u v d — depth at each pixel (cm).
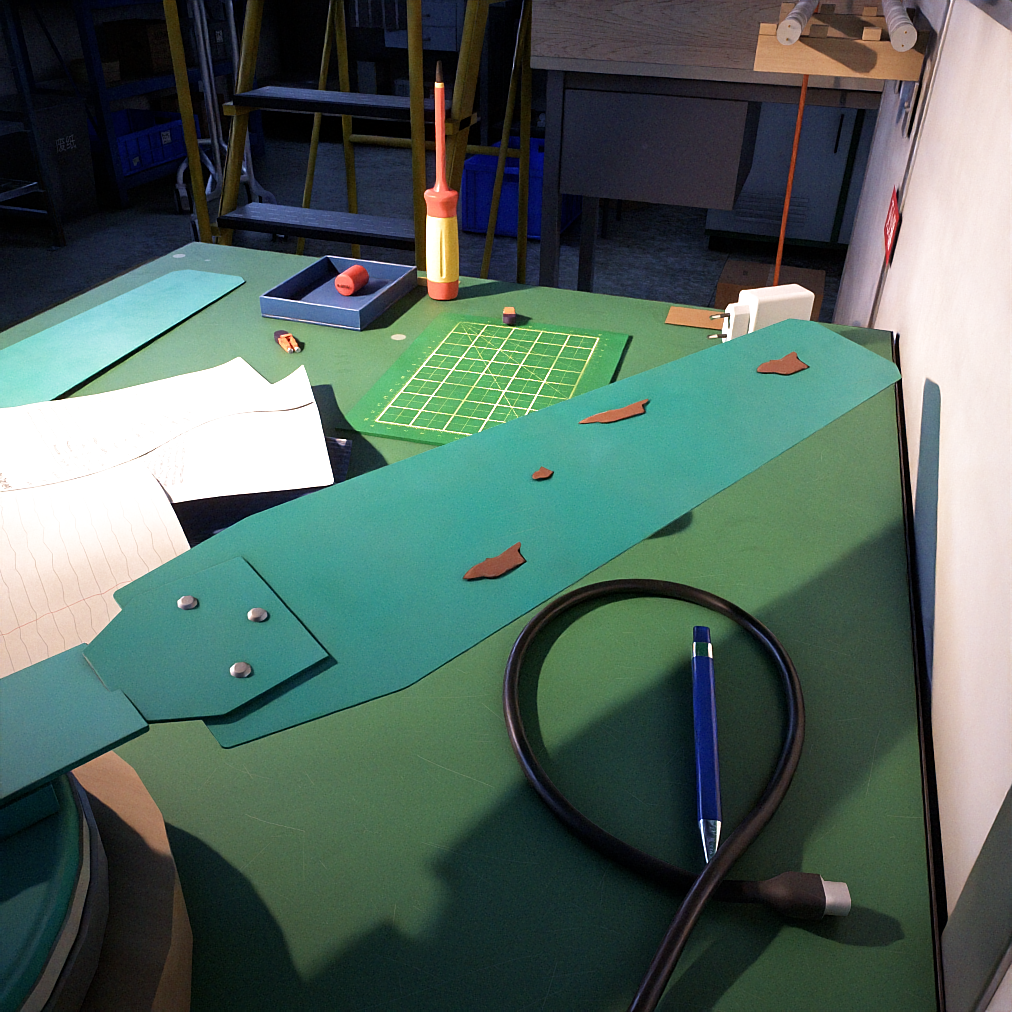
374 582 37.1
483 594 37.3
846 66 109.2
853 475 62.0
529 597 37.5
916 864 36.4
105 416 66.6
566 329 82.3
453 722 42.3
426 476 42.8
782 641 47.5
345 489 41.4
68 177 378.0
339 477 57.1
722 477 45.7
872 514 58.0
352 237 208.9
